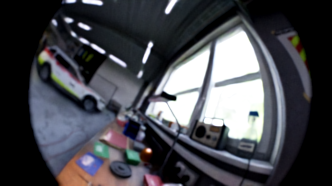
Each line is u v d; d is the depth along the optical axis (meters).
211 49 1.182
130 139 0.828
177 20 1.721
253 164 0.131
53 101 0.740
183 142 0.564
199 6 1.131
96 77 5.170
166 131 0.849
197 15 1.360
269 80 0.295
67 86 1.526
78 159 0.145
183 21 1.657
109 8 1.430
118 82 6.089
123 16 1.860
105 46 4.006
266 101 0.279
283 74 0.116
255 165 0.120
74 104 1.893
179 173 0.365
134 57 4.371
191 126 0.802
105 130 0.652
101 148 0.365
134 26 2.219
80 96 2.074
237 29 0.769
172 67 2.733
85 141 1.012
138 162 0.420
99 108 2.884
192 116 0.843
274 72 0.191
